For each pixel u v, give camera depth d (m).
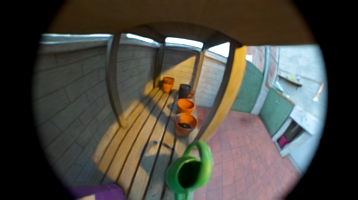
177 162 0.174
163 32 0.538
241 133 0.684
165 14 0.089
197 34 0.474
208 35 0.421
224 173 0.239
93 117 0.174
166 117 0.575
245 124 0.845
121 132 0.341
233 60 0.154
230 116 1.035
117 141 0.269
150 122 0.497
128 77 0.513
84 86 0.110
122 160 0.175
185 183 0.141
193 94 0.941
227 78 0.189
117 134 0.312
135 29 0.262
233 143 0.563
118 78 0.396
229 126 0.829
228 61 0.184
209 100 1.126
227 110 0.219
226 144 0.571
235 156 0.386
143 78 0.776
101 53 0.171
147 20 0.110
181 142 0.401
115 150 0.206
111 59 0.198
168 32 0.535
